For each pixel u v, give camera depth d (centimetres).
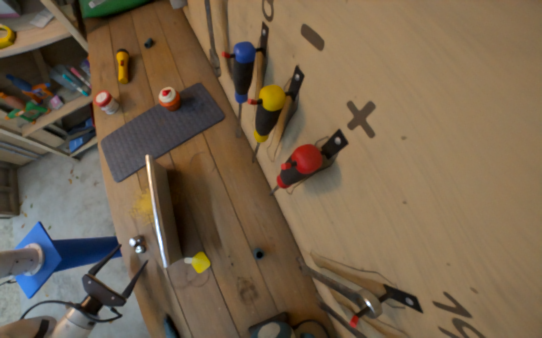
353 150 14.9
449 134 7.4
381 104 10.4
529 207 6.0
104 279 126.2
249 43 20.2
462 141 7.0
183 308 45.7
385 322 19.1
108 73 63.3
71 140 136.3
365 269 19.9
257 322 44.9
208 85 60.5
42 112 100.2
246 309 45.7
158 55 64.5
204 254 48.3
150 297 46.2
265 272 47.7
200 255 48.3
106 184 53.2
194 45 65.2
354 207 17.9
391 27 7.7
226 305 46.1
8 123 108.1
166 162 54.5
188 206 52.0
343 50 11.2
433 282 11.2
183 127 56.4
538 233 6.1
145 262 45.6
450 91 6.7
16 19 66.7
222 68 47.8
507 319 7.9
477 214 7.5
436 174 8.8
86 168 145.9
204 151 55.1
